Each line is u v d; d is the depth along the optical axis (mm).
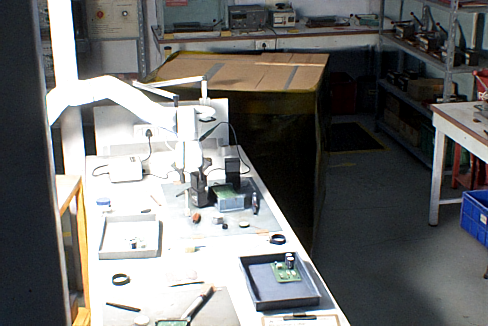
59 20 3696
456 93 6088
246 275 2634
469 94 5879
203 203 3253
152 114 3034
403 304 4041
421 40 5858
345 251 4615
